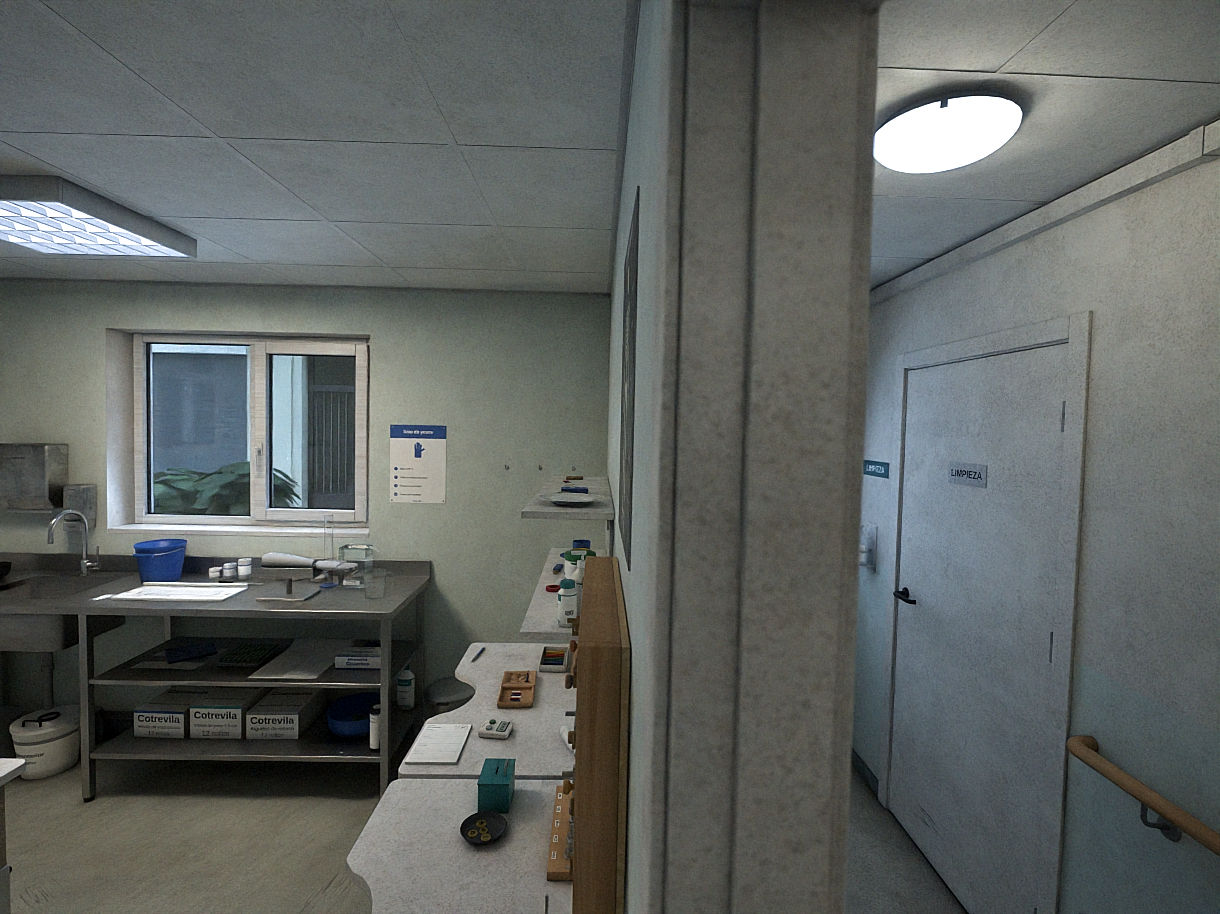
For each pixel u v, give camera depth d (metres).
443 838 1.362
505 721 1.907
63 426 3.045
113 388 3.091
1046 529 1.746
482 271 2.692
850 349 0.389
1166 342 1.383
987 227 1.963
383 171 1.630
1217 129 1.237
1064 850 1.646
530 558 3.133
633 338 0.871
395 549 3.113
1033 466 1.804
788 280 0.375
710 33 0.379
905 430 2.568
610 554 1.683
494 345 3.084
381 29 1.035
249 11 0.995
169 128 1.407
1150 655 1.406
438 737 1.786
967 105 1.168
